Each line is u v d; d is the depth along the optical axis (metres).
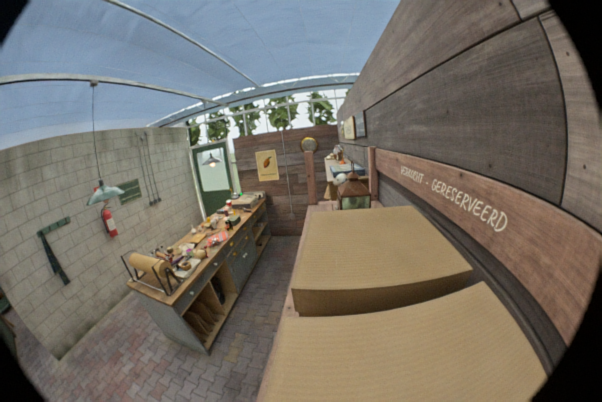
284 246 3.458
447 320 0.121
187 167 4.133
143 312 1.737
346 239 0.350
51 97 0.529
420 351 0.102
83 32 0.303
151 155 3.003
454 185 0.275
